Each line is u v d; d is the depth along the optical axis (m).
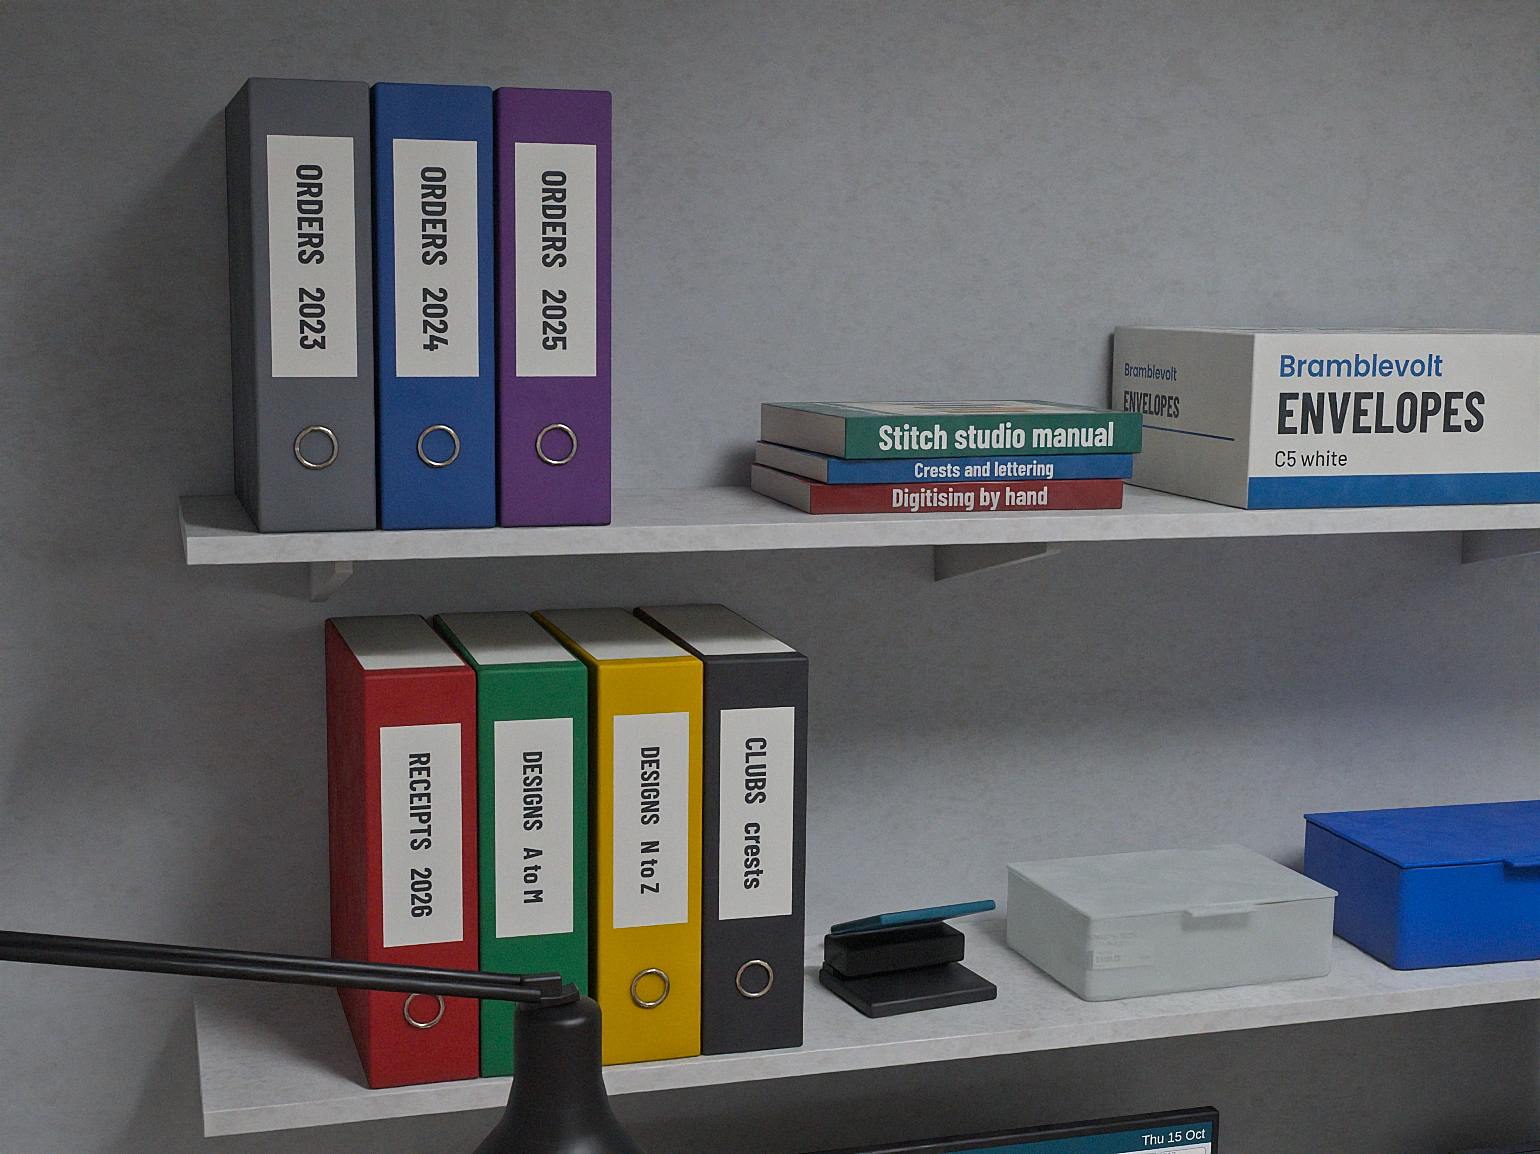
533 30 1.561
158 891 1.572
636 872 1.425
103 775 1.548
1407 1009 1.618
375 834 1.368
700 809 1.433
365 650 1.438
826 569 1.691
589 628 1.539
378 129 1.304
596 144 1.345
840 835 1.729
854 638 1.707
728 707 1.428
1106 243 1.722
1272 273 1.770
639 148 1.597
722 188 1.621
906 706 1.729
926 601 1.721
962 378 1.702
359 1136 1.646
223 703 1.566
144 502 1.528
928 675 1.731
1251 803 1.840
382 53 1.531
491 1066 1.415
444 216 1.323
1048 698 1.767
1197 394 1.590
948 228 1.680
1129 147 1.715
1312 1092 1.903
